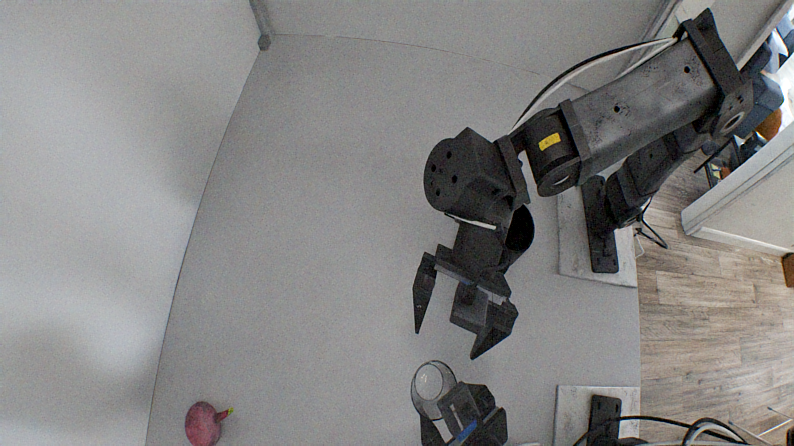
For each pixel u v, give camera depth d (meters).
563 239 0.563
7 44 0.146
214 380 0.485
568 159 0.274
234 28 0.625
